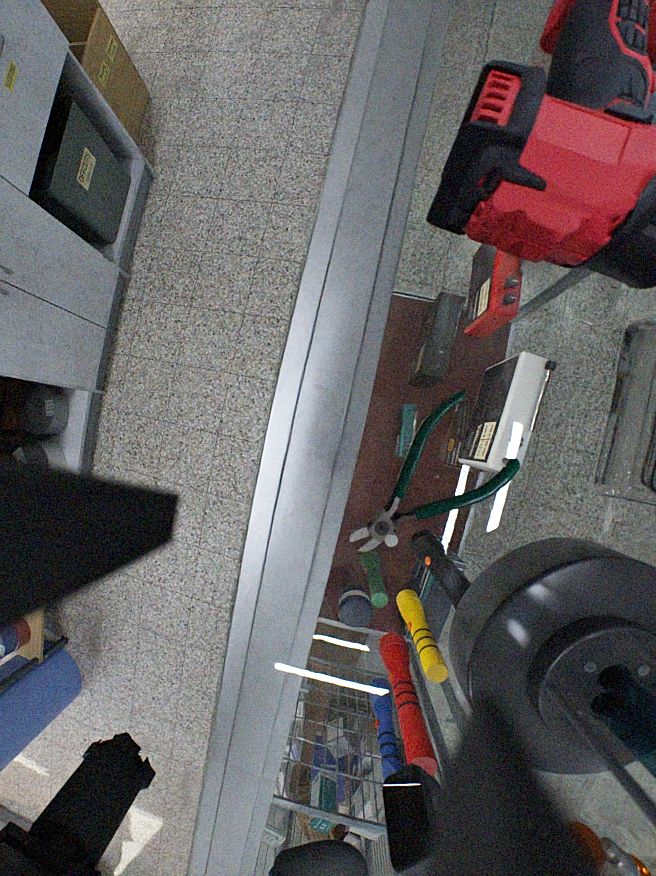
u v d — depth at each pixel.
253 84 1.079
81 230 0.988
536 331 1.024
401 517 0.160
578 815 1.089
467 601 0.160
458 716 0.451
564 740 0.121
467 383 0.626
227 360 1.146
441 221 0.152
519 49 0.966
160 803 1.303
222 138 1.104
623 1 0.095
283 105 1.072
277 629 0.189
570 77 0.107
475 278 0.367
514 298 0.294
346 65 1.038
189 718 1.251
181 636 1.229
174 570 1.214
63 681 1.211
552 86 0.115
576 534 1.043
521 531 1.065
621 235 0.108
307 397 0.179
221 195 1.116
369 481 0.657
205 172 1.118
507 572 0.149
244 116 1.090
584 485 1.032
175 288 1.154
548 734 0.132
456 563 0.558
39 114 0.663
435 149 1.024
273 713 0.193
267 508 0.185
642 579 0.124
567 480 1.038
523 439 0.292
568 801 1.091
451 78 1.000
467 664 0.140
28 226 0.725
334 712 0.583
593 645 0.118
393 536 0.508
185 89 1.109
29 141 0.662
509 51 0.970
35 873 0.116
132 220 1.115
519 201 0.112
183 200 1.133
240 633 0.191
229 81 1.088
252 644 0.191
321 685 0.648
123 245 1.085
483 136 0.100
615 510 1.023
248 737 0.196
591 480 1.028
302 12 1.042
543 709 0.122
